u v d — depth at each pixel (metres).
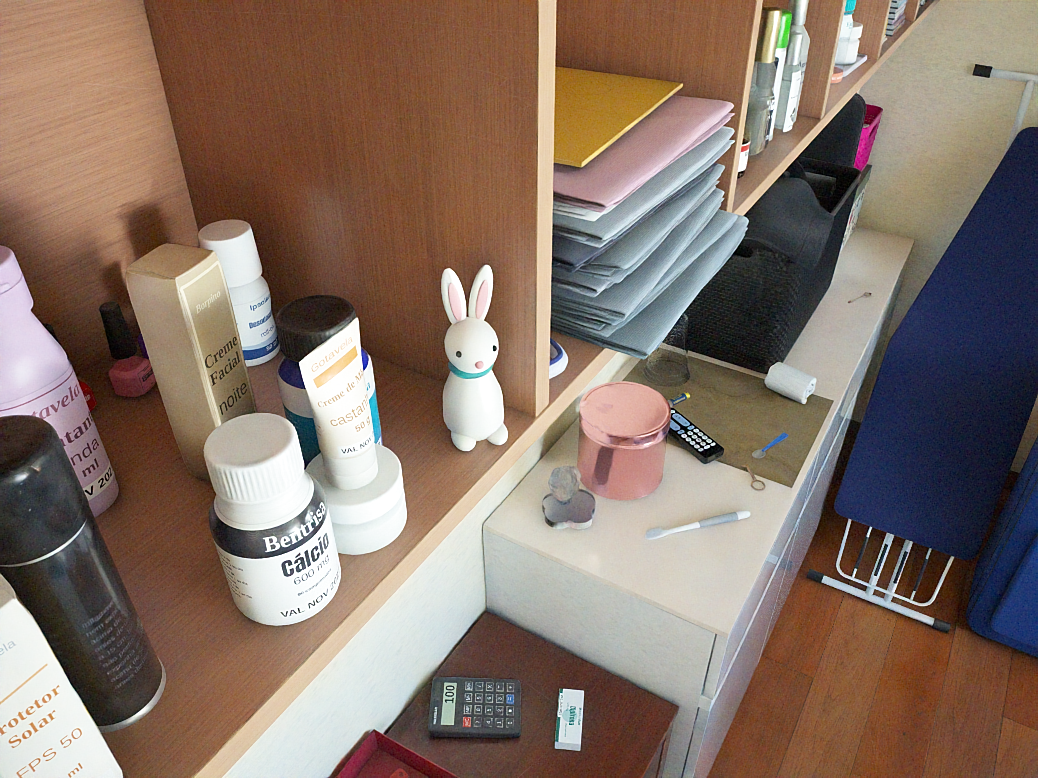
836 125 1.889
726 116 0.732
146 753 0.364
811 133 1.060
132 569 0.455
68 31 0.525
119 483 0.514
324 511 0.408
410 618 1.231
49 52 0.519
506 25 0.424
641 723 1.277
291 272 0.630
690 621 1.193
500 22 0.425
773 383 1.609
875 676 1.931
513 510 1.372
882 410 2.035
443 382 0.600
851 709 1.861
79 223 0.576
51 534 0.306
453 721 1.263
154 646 0.412
